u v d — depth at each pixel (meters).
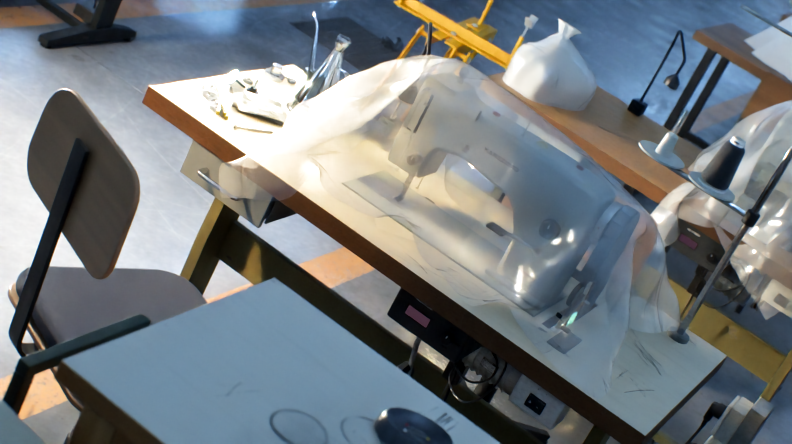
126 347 1.665
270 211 2.826
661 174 3.899
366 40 6.339
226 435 1.603
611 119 4.144
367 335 3.147
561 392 2.580
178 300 2.739
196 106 2.895
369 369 1.869
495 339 2.622
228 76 3.080
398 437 1.715
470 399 3.058
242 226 3.261
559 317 2.673
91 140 2.304
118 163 2.238
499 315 2.681
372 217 2.808
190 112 2.856
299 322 1.894
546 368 2.585
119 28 5.028
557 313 2.674
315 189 2.803
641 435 2.523
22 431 1.516
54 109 2.400
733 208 2.858
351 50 6.126
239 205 2.831
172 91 2.907
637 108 4.287
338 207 2.778
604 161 3.845
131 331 1.986
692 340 2.990
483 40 5.207
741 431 3.233
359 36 6.344
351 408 1.768
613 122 4.127
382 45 6.381
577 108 4.056
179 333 1.741
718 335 4.141
